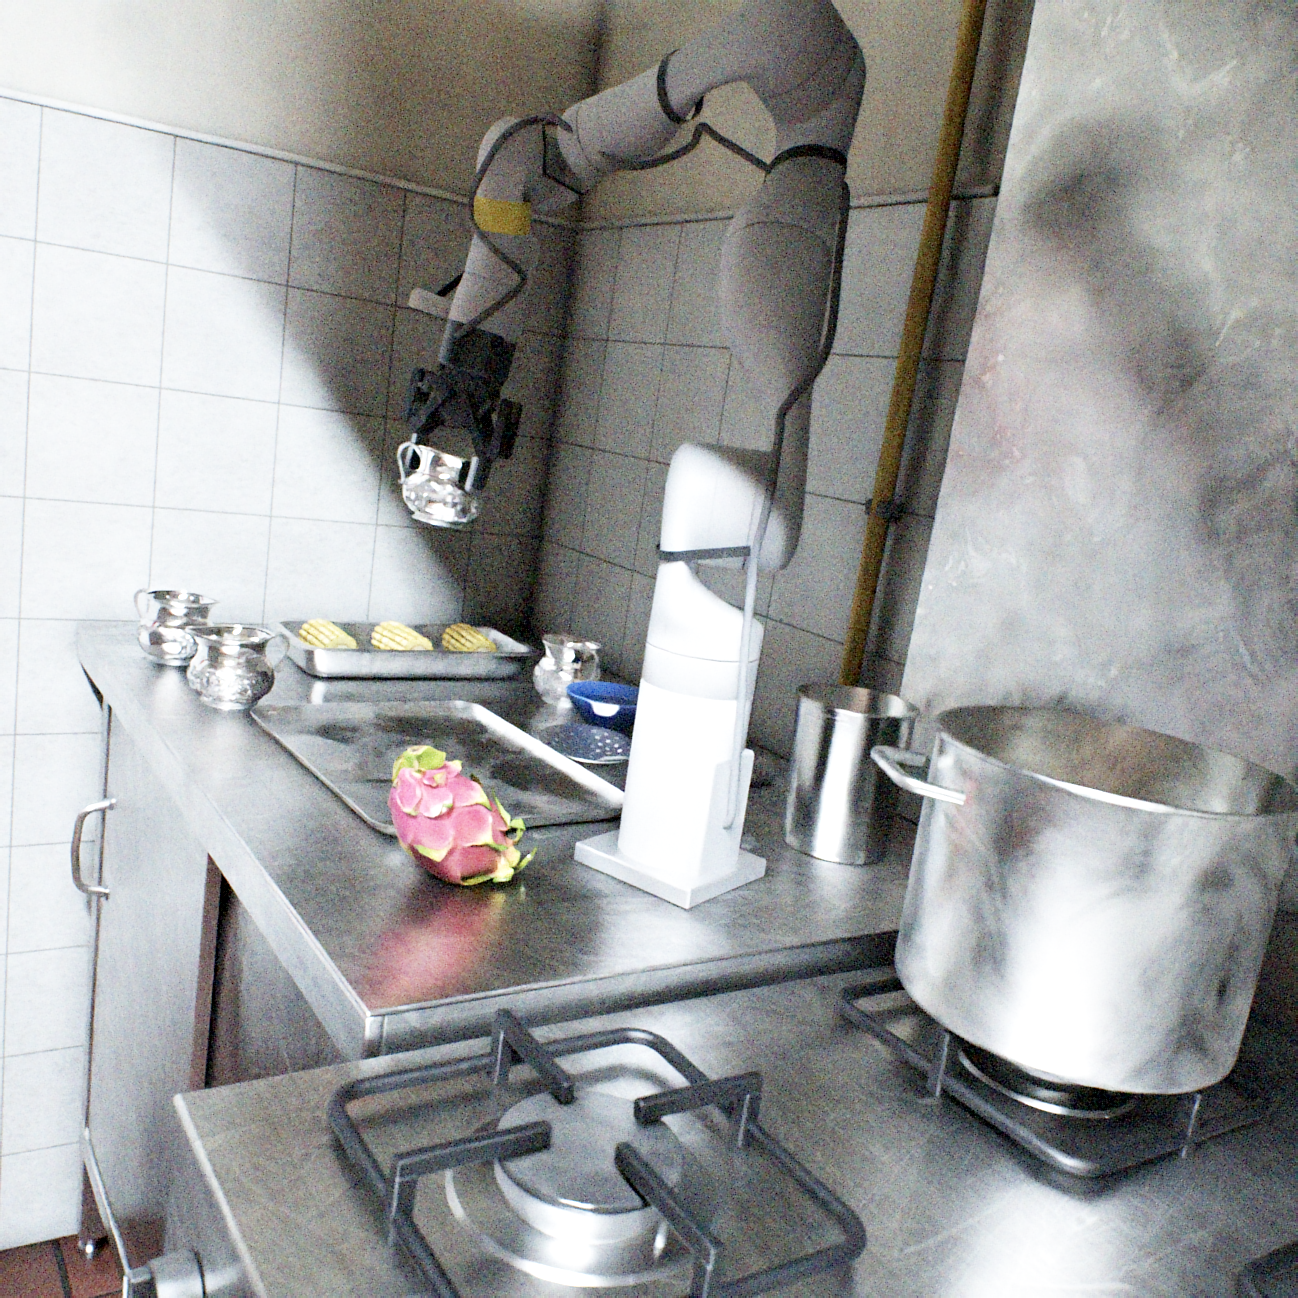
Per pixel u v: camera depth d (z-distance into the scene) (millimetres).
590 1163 604
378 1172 589
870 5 1306
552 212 1788
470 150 1701
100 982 1610
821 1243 612
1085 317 1068
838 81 1047
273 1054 1059
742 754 972
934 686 1207
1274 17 928
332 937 807
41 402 1490
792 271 962
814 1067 778
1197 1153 746
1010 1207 665
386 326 1692
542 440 1862
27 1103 1692
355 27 1582
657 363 1627
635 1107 636
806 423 941
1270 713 930
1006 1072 801
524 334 1804
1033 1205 669
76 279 1477
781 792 1271
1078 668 1071
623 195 1711
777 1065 773
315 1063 969
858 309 1309
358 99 1606
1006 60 1155
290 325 1624
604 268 1741
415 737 1264
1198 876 686
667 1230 586
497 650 1678
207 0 1483
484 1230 580
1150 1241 652
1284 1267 626
